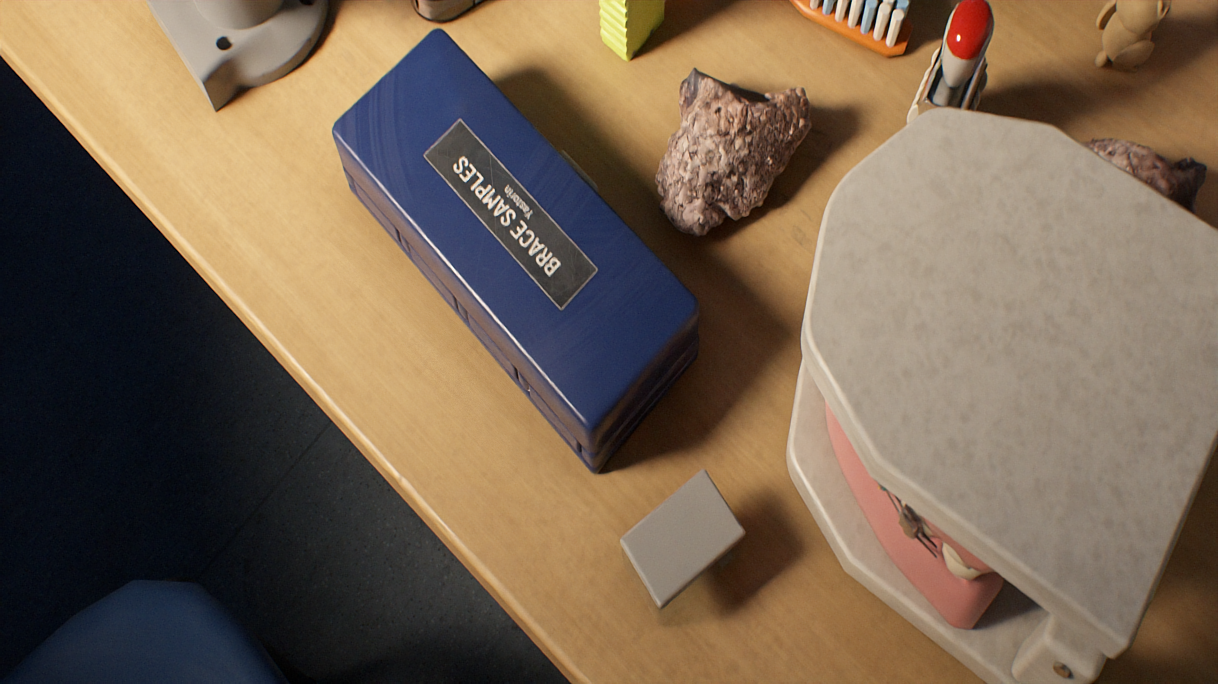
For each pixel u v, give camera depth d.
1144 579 0.502
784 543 0.661
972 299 0.552
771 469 0.677
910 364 0.541
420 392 0.700
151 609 0.923
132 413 1.526
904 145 0.584
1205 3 0.787
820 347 0.545
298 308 0.722
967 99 0.693
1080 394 0.533
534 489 0.676
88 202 1.643
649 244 0.732
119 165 0.763
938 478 0.521
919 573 0.615
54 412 1.529
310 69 0.787
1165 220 0.564
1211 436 0.524
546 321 0.651
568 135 0.763
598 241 0.668
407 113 0.703
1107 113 0.758
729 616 0.647
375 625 1.417
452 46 0.720
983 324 0.547
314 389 0.705
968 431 0.528
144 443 1.511
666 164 0.721
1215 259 0.556
